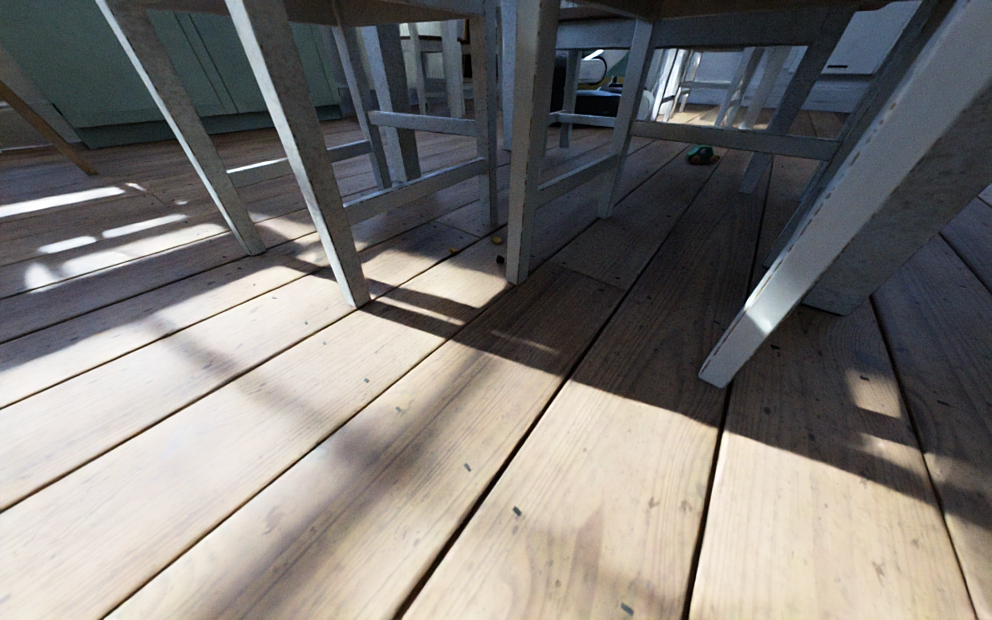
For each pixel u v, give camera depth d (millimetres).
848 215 229
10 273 567
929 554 243
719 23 773
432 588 227
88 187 959
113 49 1314
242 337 435
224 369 390
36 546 247
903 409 345
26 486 282
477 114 580
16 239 678
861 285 430
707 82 1945
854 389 366
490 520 261
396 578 232
